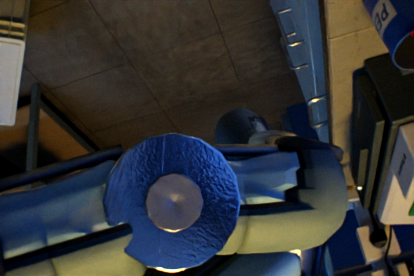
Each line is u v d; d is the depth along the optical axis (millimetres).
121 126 2215
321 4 465
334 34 486
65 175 2184
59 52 1699
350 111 638
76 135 2058
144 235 55
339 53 517
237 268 73
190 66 1905
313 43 737
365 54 525
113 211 55
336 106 619
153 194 56
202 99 2128
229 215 58
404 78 504
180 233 56
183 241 56
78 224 55
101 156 63
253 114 135
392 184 599
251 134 121
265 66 1984
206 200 57
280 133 119
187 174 57
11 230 54
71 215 55
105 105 2044
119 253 54
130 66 1842
